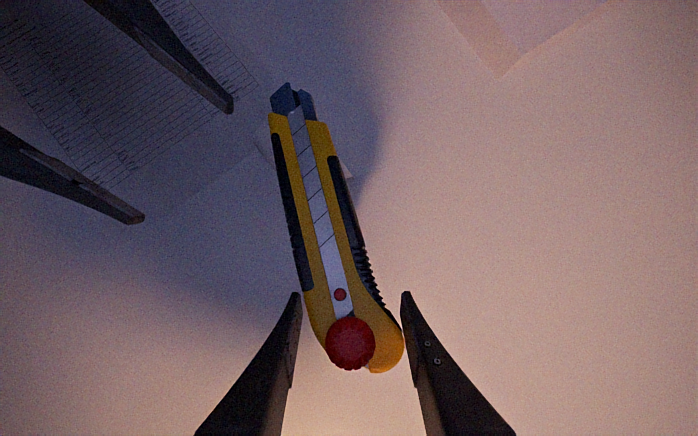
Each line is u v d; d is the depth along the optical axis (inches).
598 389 10.93
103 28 11.53
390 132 11.77
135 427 9.77
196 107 11.36
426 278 11.07
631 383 11.04
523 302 11.19
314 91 11.79
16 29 11.31
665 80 12.94
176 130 11.19
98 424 9.71
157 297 10.36
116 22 4.94
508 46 11.11
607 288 11.48
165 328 10.24
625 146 12.37
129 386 9.92
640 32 13.20
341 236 6.28
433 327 10.84
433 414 3.99
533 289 11.28
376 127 11.76
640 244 11.82
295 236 6.31
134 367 10.01
